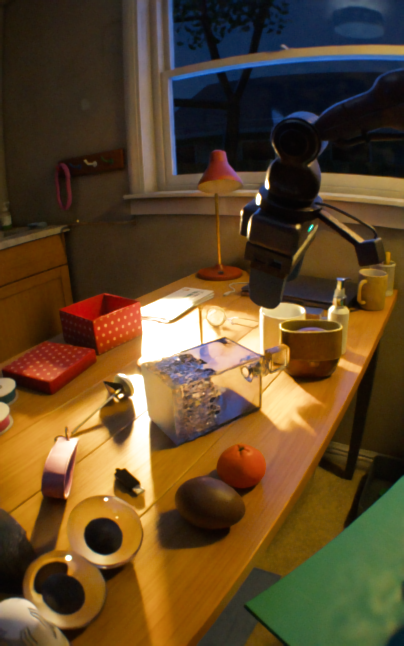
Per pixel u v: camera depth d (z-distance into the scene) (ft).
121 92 4.778
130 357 2.724
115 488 1.569
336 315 2.498
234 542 1.294
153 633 0.949
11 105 6.075
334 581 1.496
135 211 5.354
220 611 1.088
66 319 2.884
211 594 1.089
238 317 3.151
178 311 3.435
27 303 5.914
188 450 1.799
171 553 1.255
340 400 2.105
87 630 0.941
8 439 1.870
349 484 4.662
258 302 1.509
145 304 3.754
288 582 1.526
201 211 4.809
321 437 1.825
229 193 4.444
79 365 2.504
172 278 5.491
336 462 5.058
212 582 1.135
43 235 5.829
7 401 2.174
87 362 2.581
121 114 4.921
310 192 1.213
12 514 1.389
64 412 2.110
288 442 1.812
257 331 3.040
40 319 6.196
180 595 1.088
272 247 1.294
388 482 4.563
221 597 1.077
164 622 0.989
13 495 1.493
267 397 2.186
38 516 1.394
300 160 1.134
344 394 2.157
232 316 3.355
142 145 4.920
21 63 5.568
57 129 5.655
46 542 1.272
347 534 1.746
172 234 5.223
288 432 1.883
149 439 1.883
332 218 1.252
